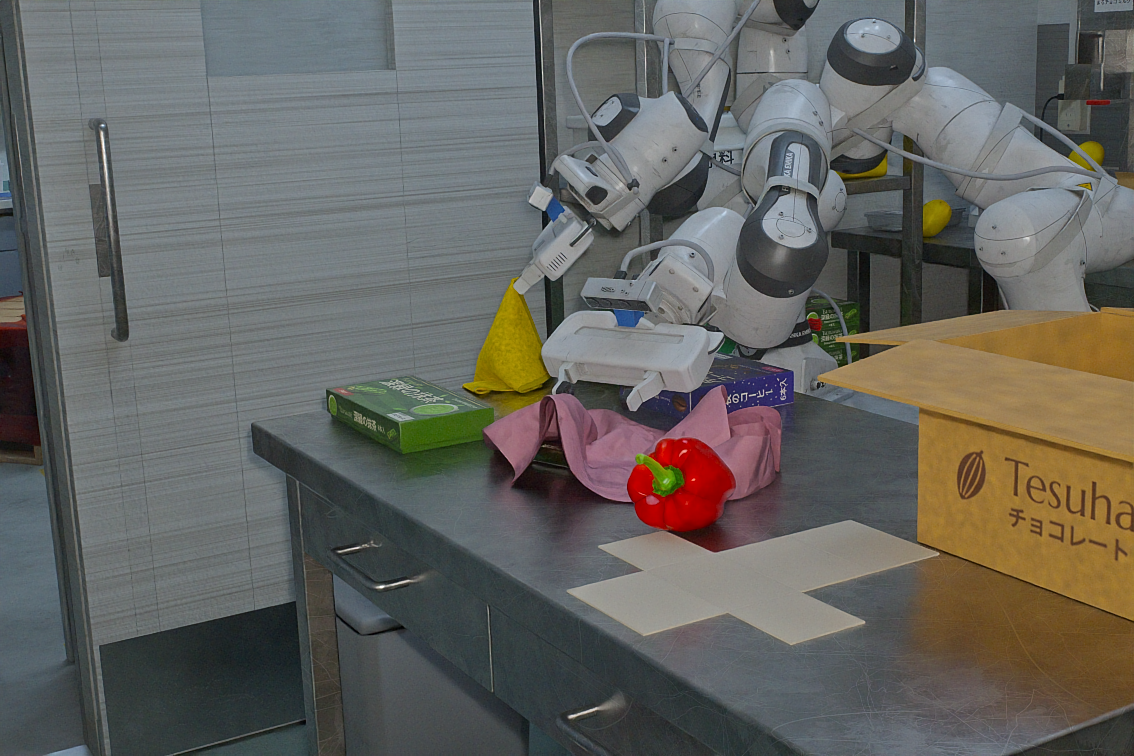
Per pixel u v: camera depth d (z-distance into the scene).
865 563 1.184
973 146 1.808
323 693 1.790
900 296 3.539
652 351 1.573
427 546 1.330
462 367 2.902
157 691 2.688
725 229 1.698
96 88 2.456
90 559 2.584
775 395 1.714
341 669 2.294
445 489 1.438
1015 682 0.959
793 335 2.288
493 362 1.871
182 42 2.516
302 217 2.680
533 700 1.258
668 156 1.824
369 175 2.733
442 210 2.822
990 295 3.019
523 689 1.272
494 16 2.810
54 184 2.447
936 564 1.181
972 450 1.164
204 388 2.639
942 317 3.623
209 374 2.639
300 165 2.661
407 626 1.486
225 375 2.655
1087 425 0.957
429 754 2.289
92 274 2.504
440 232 2.828
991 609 1.083
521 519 1.336
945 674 0.975
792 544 1.236
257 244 2.644
